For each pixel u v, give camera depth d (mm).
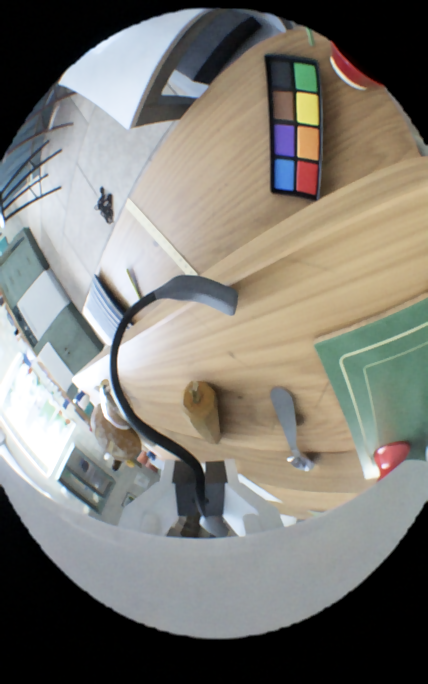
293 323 98
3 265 1544
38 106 394
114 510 2578
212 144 315
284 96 207
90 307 909
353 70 81
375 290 67
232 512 67
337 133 212
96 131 791
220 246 447
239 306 108
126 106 208
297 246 75
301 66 158
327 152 241
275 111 230
